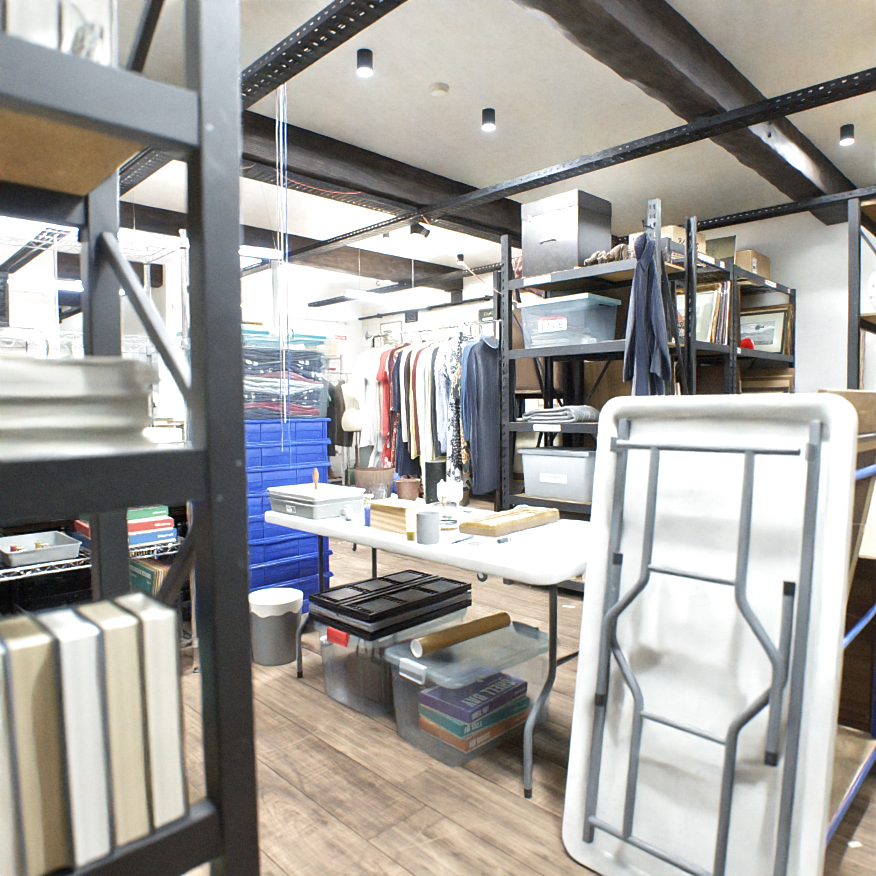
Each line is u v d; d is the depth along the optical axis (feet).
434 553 6.711
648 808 5.085
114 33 4.017
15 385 2.576
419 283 25.979
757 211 16.722
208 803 3.017
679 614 5.091
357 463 24.894
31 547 8.942
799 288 19.112
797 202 16.023
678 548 5.156
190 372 2.973
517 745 7.368
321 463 11.229
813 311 18.871
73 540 8.590
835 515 4.328
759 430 4.810
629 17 8.736
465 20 10.006
